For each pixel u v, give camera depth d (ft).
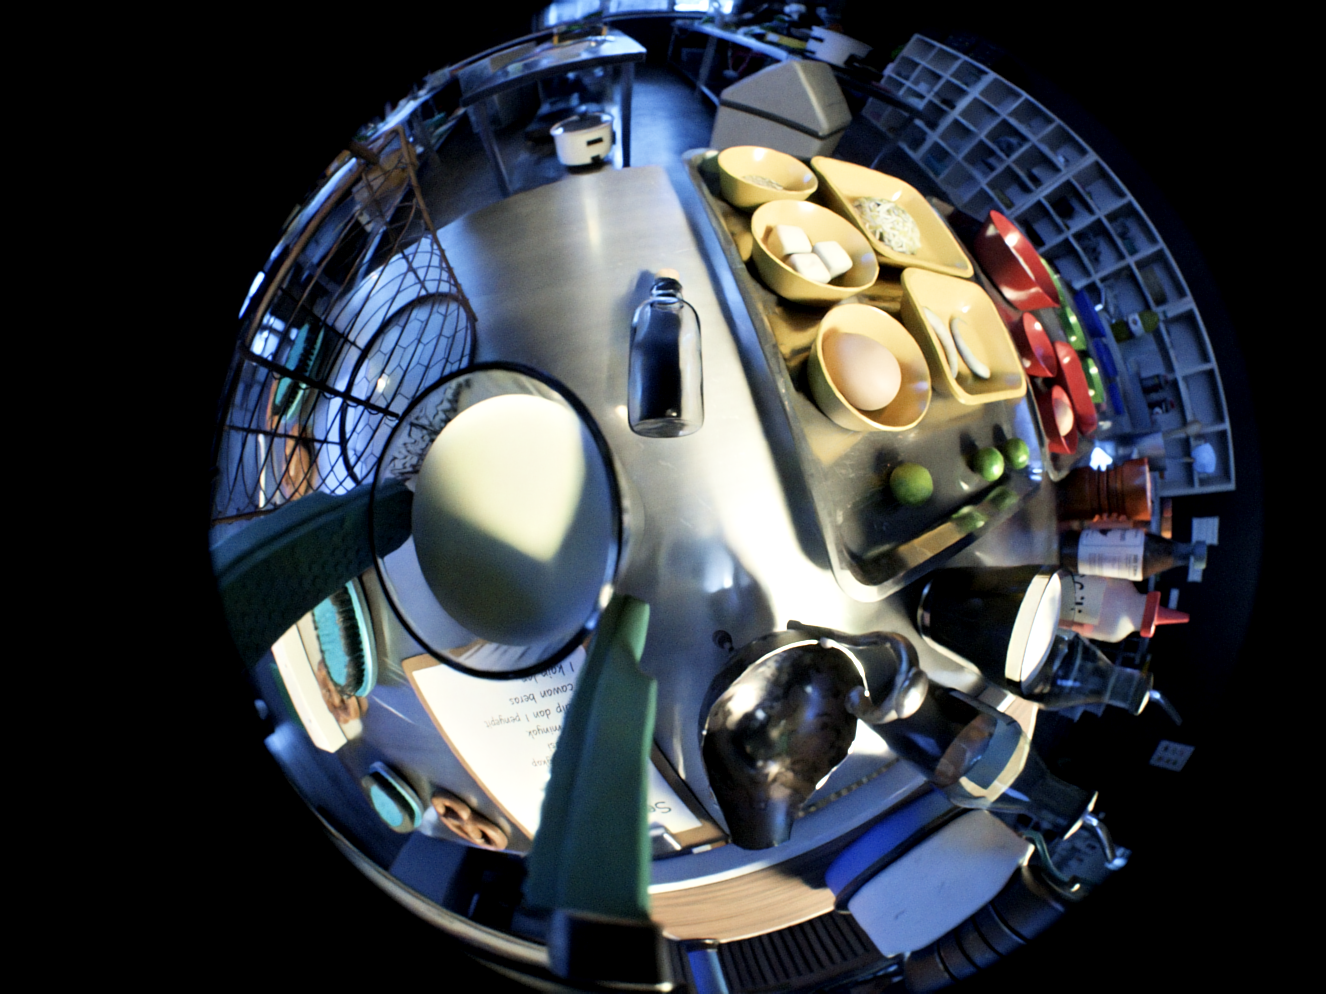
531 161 2.212
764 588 0.589
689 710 0.541
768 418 0.611
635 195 0.576
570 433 0.232
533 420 0.226
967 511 0.704
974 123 2.732
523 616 0.215
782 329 0.627
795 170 0.580
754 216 0.498
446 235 0.441
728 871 0.422
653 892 0.369
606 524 0.235
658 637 0.540
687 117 3.551
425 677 0.397
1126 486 0.591
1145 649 2.623
